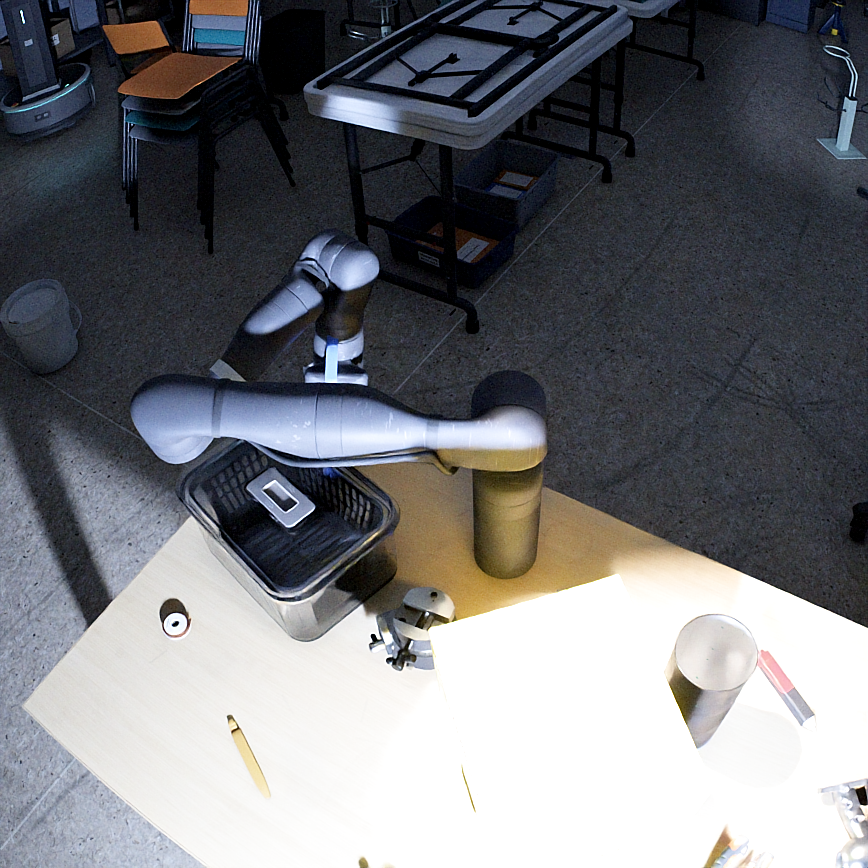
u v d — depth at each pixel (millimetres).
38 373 2686
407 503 1291
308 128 3757
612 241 3016
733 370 2536
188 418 966
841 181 3345
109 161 3729
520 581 1187
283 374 2608
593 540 1228
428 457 965
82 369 2685
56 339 2618
